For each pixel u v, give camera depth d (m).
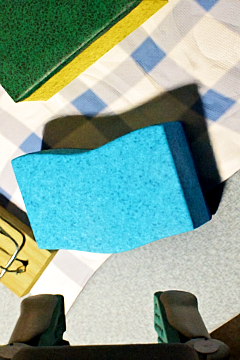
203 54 0.310
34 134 0.371
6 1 0.324
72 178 0.329
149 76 0.327
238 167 0.312
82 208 0.330
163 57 0.321
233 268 0.326
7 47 0.330
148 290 0.355
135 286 0.359
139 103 0.333
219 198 0.322
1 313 0.416
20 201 0.387
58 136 0.363
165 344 0.105
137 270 0.356
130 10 0.295
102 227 0.326
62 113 0.359
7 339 0.418
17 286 0.389
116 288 0.365
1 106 0.380
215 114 0.313
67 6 0.307
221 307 0.334
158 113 0.329
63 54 0.314
